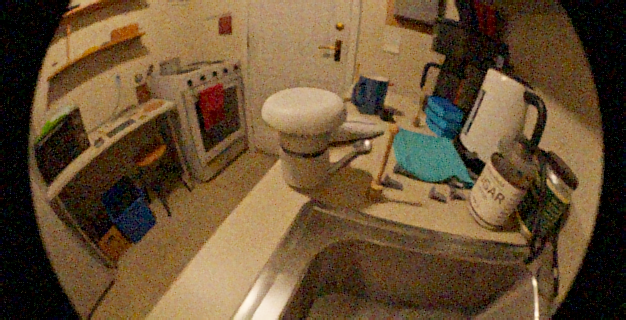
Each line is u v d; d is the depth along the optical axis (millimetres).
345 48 1142
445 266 180
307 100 208
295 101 204
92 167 755
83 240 448
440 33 412
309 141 217
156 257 844
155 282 700
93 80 620
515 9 238
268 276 157
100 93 724
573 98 105
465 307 205
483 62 365
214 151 1451
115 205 912
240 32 1312
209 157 1409
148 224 978
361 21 1008
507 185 161
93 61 558
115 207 910
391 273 217
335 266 234
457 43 378
